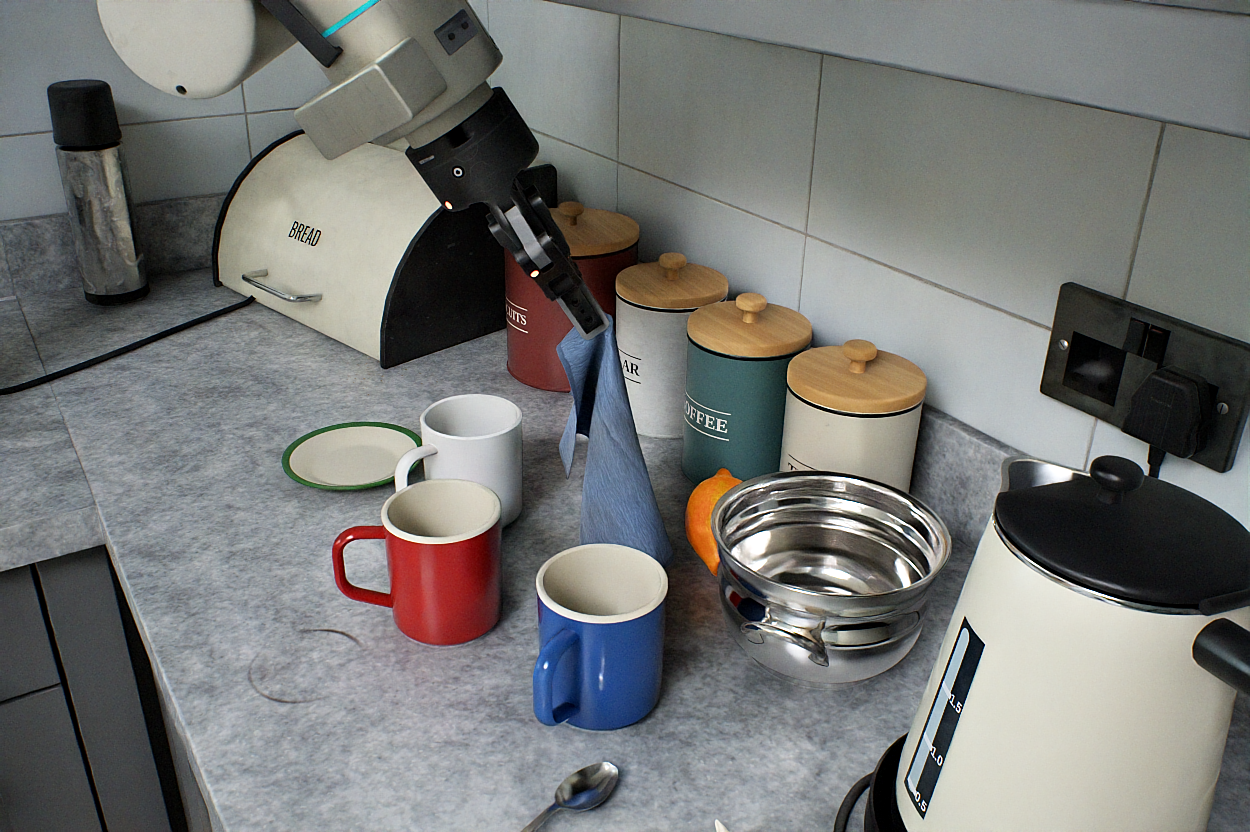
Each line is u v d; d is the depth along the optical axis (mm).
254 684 720
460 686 723
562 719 655
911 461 846
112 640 997
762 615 699
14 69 1278
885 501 782
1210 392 684
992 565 510
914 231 875
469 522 795
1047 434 809
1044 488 527
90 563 958
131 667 1018
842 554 816
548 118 1335
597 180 1270
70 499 927
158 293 1386
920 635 782
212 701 704
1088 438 779
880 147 886
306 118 656
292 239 1287
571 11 1235
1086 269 749
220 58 641
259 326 1290
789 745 679
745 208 1051
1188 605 457
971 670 520
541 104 1342
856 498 796
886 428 808
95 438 1028
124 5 630
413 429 1058
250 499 933
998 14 409
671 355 1007
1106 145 715
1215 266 671
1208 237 670
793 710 708
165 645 754
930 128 837
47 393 1114
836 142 927
